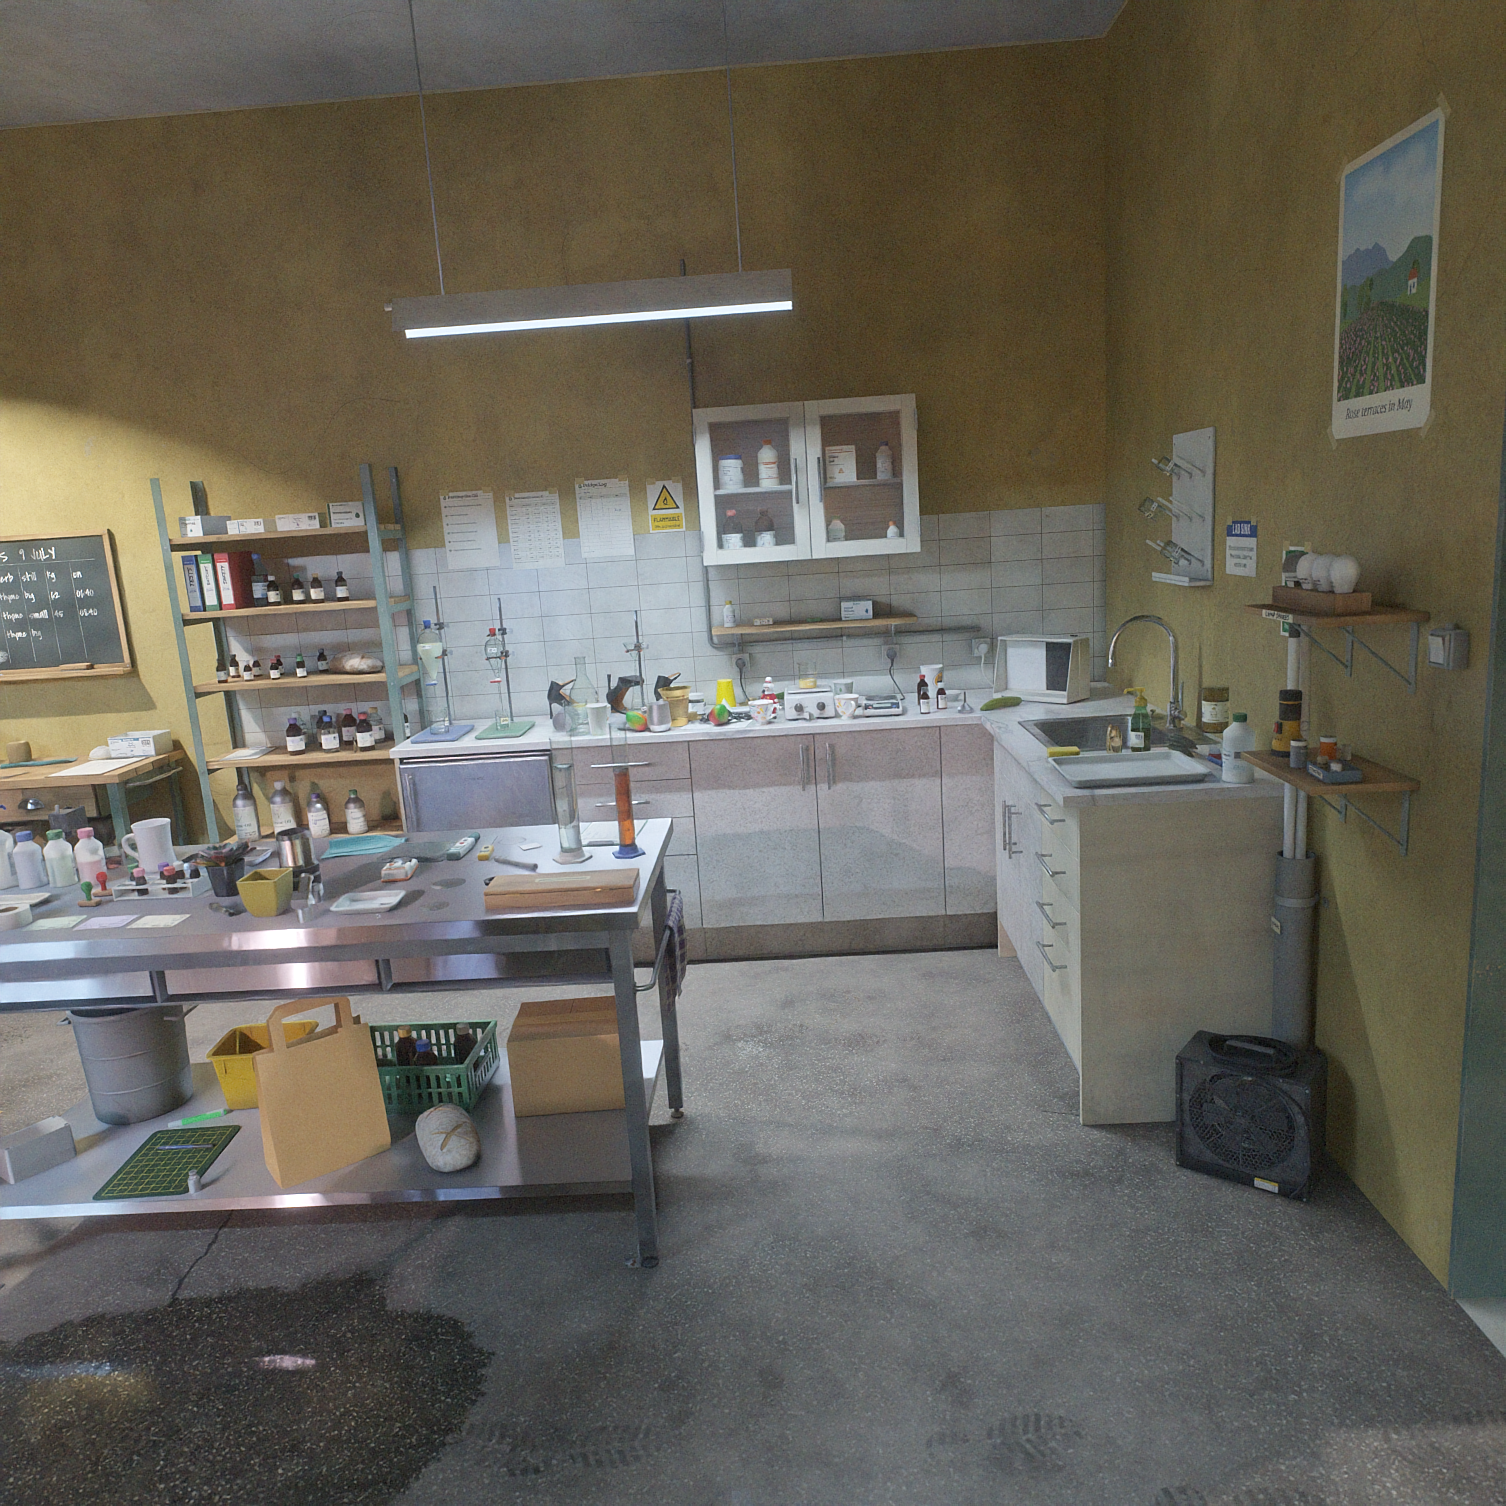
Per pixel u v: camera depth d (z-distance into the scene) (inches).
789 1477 77.38
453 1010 158.11
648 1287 97.70
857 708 169.77
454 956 96.50
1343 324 98.34
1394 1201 98.49
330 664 176.83
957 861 163.65
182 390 174.78
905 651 179.77
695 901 166.00
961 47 161.68
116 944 94.09
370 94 165.03
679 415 173.45
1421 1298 90.25
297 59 151.66
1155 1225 101.46
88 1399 88.97
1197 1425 79.43
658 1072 118.94
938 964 162.82
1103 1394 82.73
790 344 170.91
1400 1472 74.59
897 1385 84.88
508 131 166.03
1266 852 112.02
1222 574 129.18
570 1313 95.10
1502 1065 85.79
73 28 138.71
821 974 162.05
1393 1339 86.15
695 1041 143.66
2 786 168.70
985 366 170.77
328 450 175.99
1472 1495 72.56
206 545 178.50
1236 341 121.46
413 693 183.38
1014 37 160.09
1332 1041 108.52
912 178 165.78
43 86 154.81
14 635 182.64
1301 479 108.13
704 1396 85.07
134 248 170.78
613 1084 110.12
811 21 150.55
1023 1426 80.32
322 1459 81.57
